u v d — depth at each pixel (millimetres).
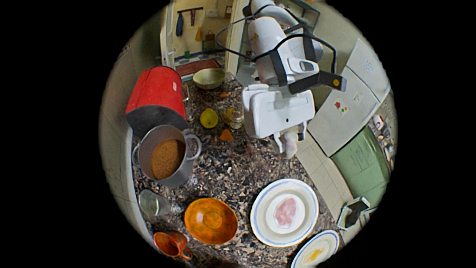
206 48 2741
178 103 392
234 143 424
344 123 1112
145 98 270
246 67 1021
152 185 270
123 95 241
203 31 2365
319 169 1385
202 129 435
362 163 956
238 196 320
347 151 1189
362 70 644
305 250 196
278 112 212
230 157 391
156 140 320
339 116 1157
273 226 270
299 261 165
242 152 409
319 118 1460
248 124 204
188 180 318
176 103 376
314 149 1569
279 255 201
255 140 446
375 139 721
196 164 355
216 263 162
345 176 1299
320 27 1167
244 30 1332
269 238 234
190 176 327
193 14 1664
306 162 1424
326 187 1231
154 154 324
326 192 1187
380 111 837
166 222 213
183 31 2029
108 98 134
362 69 638
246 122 209
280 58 185
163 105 305
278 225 272
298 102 249
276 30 180
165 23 328
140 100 260
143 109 252
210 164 364
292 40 224
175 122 367
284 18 241
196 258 158
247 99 194
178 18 1512
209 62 2637
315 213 285
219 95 562
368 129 830
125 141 238
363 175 930
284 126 221
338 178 1324
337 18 730
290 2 969
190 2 1269
